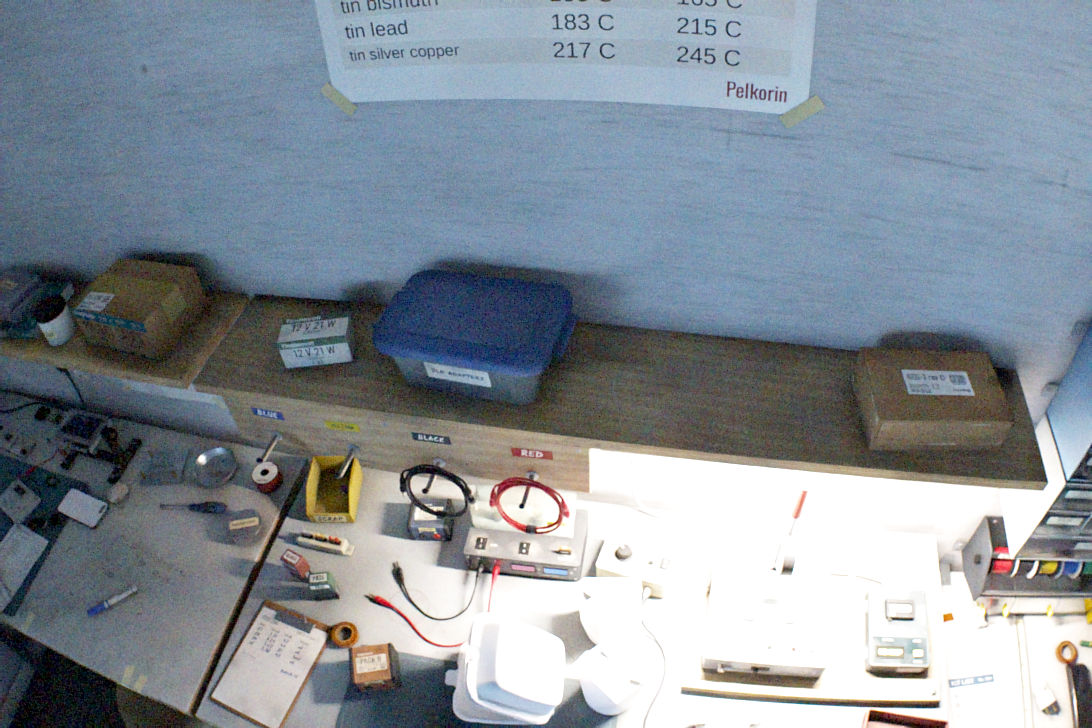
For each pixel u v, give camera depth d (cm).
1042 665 110.7
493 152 91.2
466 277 101.8
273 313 114.2
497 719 104.5
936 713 97.3
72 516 134.1
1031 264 82.9
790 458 87.2
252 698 106.8
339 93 88.9
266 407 103.7
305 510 136.5
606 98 82.8
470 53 82.0
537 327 93.2
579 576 121.7
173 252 116.0
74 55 90.0
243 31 84.2
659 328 105.8
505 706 97.2
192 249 114.5
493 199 96.3
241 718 104.3
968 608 123.2
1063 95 66.2
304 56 85.8
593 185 91.7
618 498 136.3
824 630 105.5
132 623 116.9
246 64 87.8
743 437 90.2
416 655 113.5
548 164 90.9
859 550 122.5
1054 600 120.5
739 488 127.1
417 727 104.0
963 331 93.3
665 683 107.9
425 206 99.3
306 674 110.6
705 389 96.6
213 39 85.6
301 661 112.3
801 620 107.3
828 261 91.4
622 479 132.0
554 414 95.0
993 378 86.1
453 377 95.0
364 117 91.0
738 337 103.7
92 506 136.3
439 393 98.9
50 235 120.1
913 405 83.9
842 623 110.5
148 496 139.6
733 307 100.2
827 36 71.0
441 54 82.7
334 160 96.7
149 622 117.3
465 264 105.1
